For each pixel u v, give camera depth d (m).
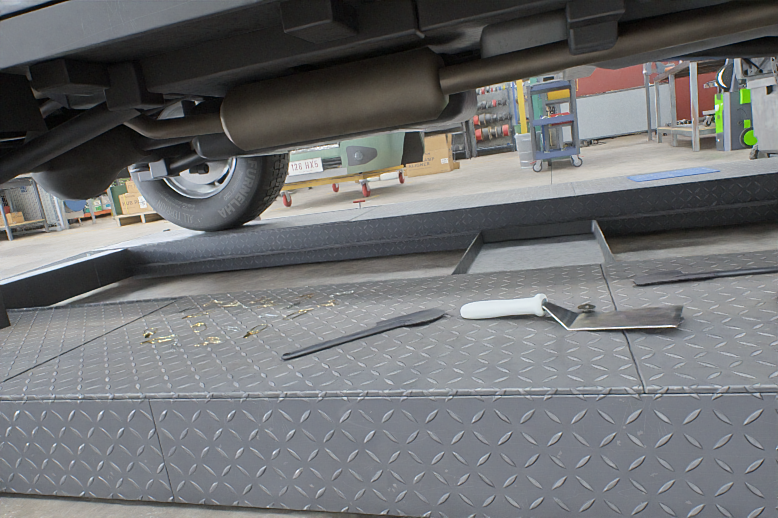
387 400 0.616
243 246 2.466
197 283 2.376
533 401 0.568
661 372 0.558
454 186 5.399
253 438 0.682
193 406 0.696
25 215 8.693
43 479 0.809
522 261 1.704
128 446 0.745
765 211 1.864
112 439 0.750
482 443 0.596
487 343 0.707
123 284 2.642
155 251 2.606
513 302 0.768
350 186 8.328
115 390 0.743
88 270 2.437
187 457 0.720
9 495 0.855
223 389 0.689
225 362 0.788
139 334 1.011
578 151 5.349
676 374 0.549
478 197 2.445
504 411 0.580
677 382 0.532
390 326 0.815
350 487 0.658
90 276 2.444
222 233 2.584
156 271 2.632
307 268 2.334
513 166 7.122
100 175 1.886
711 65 5.918
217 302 1.170
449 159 8.193
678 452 0.539
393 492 0.643
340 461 0.653
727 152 4.603
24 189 8.498
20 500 0.835
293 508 0.690
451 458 0.611
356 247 2.314
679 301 0.753
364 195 5.707
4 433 0.809
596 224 1.883
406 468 0.630
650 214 1.925
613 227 2.011
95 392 0.747
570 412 0.560
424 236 2.184
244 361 0.780
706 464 0.534
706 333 0.635
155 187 2.670
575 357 0.624
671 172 2.245
